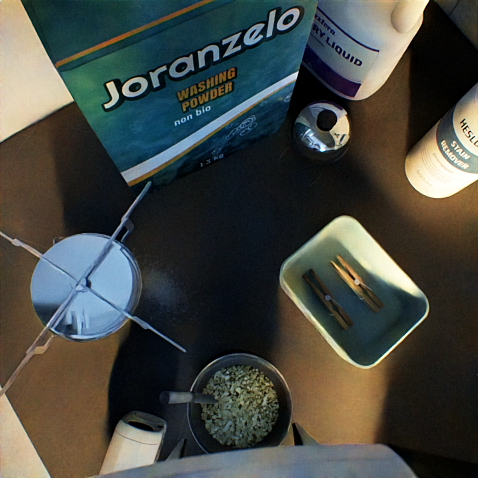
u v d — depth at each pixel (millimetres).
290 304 462
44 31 256
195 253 470
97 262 386
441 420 443
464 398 448
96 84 274
